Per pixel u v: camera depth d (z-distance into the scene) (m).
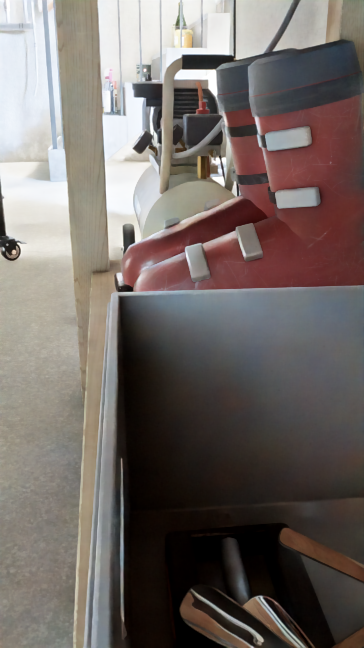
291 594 0.300
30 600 0.642
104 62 4.150
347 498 0.405
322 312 0.349
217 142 1.308
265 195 0.791
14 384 1.110
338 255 0.676
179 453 0.378
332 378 0.367
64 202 2.836
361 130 0.638
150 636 0.303
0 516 0.769
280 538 0.302
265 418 0.374
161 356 0.350
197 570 0.345
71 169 0.878
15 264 1.854
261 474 0.390
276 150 0.638
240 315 0.345
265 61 0.602
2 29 3.900
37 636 0.599
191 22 4.123
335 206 0.644
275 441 0.381
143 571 0.344
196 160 1.437
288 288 0.343
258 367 0.359
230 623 0.277
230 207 0.810
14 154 4.307
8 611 0.628
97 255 0.933
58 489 0.821
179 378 0.357
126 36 4.104
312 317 0.350
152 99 1.410
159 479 0.384
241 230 0.681
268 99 0.611
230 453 0.381
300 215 0.657
